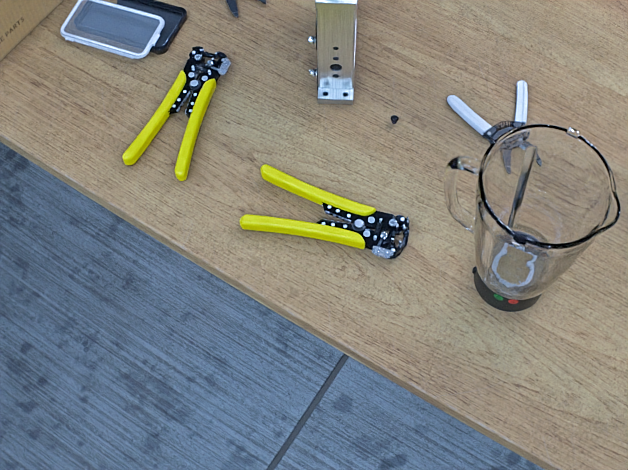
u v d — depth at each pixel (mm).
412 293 1091
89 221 2163
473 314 1077
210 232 1134
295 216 1142
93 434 1920
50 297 2072
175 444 1910
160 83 1241
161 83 1241
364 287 1096
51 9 1304
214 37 1277
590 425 1010
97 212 2174
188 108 1203
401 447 1900
